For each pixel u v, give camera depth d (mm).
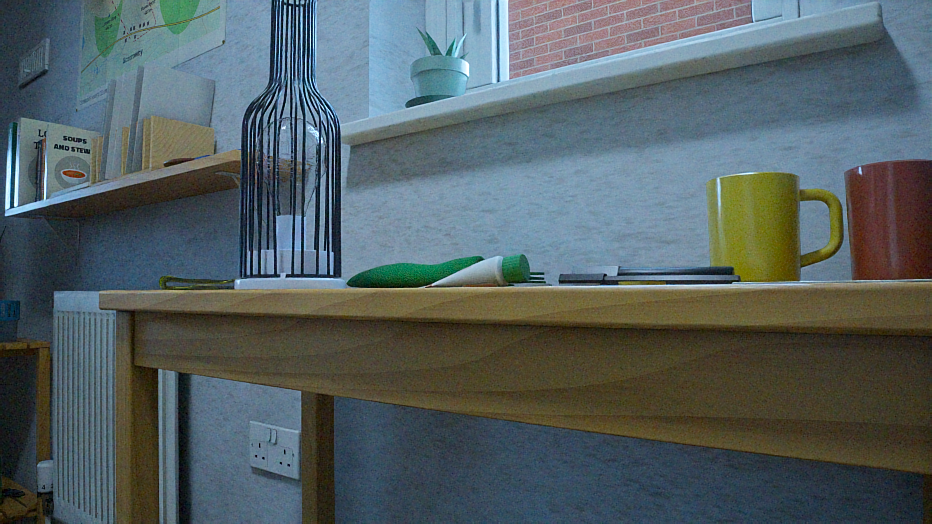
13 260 1977
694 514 669
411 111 869
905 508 552
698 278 467
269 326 565
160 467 1211
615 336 366
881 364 285
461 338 433
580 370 378
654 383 351
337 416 1013
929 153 551
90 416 1413
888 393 283
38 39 1916
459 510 859
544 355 394
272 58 618
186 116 1224
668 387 346
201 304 597
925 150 553
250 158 642
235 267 1199
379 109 1011
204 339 630
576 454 756
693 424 337
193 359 641
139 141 1157
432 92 897
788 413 308
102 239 1565
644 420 353
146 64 1143
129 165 1178
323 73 1061
